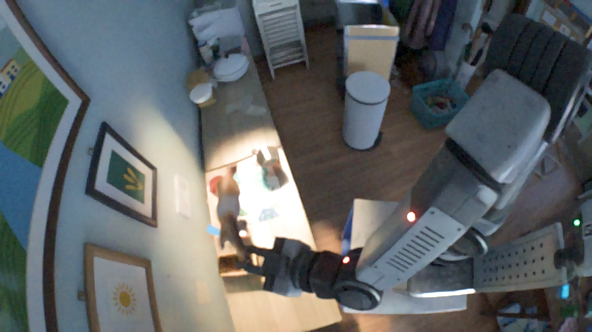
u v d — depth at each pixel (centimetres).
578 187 121.7
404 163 174.0
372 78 143.5
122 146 47.9
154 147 66.4
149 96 70.3
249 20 219.5
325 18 284.3
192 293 56.8
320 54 259.6
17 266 11.3
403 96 210.8
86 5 34.7
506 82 12.4
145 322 32.4
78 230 26.9
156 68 80.2
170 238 58.7
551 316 40.7
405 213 19.6
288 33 215.9
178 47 114.4
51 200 21.9
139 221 47.0
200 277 66.0
